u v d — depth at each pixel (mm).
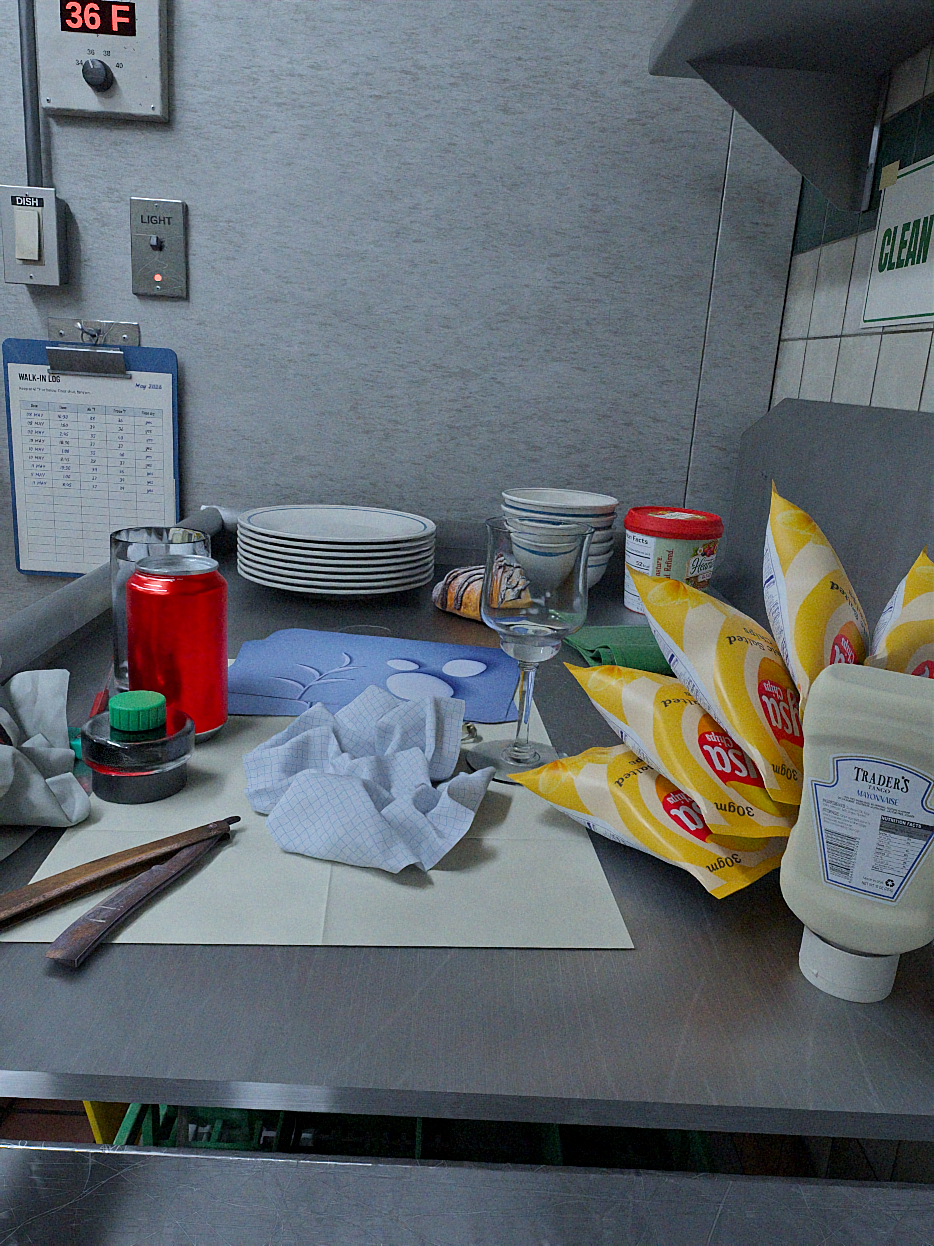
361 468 1306
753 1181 351
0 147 1196
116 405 1261
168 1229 354
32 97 1157
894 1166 835
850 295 1045
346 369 1271
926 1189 352
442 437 1295
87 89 1153
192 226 1222
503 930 456
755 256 1237
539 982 421
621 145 1200
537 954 441
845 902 413
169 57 1171
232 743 652
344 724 668
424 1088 355
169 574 607
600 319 1256
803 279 1194
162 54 1148
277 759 585
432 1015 395
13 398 1257
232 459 1301
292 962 423
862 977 418
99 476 1285
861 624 510
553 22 1163
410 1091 354
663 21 1164
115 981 403
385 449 1299
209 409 1283
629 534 1082
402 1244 357
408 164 1205
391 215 1220
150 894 457
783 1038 395
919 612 495
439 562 1283
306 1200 351
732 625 496
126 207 1216
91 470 1283
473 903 478
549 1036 387
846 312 1053
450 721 622
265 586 1097
